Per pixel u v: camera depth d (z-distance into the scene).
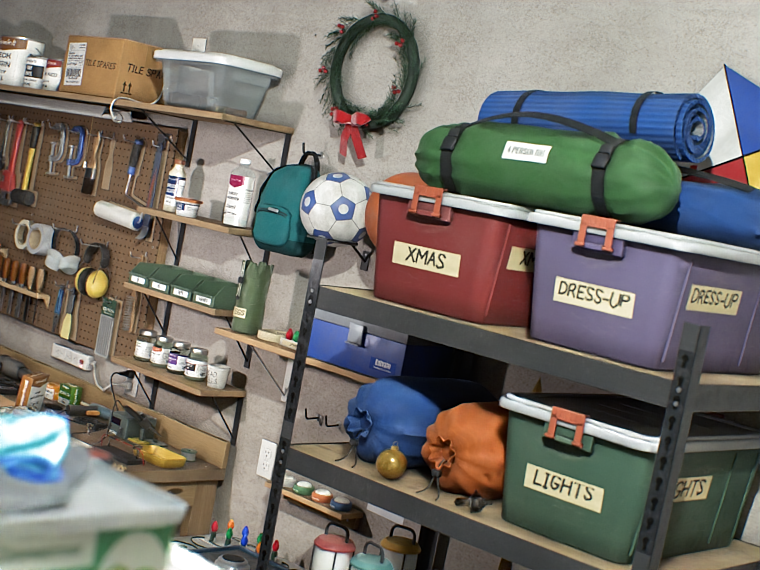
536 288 2.604
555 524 2.531
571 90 3.259
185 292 3.971
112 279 4.466
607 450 2.442
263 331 3.685
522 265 2.775
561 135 2.669
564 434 2.498
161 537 1.122
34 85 4.674
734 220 2.595
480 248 2.703
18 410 3.702
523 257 2.769
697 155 2.676
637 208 2.554
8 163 5.003
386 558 2.925
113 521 1.060
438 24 3.583
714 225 2.630
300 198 3.729
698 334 2.269
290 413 2.967
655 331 2.409
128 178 4.397
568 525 2.509
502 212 2.663
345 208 3.491
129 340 4.373
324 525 3.744
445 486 2.781
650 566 2.303
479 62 3.473
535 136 2.699
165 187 4.298
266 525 2.995
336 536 3.018
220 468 3.999
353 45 3.807
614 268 2.467
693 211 2.661
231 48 4.191
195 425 4.174
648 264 2.412
